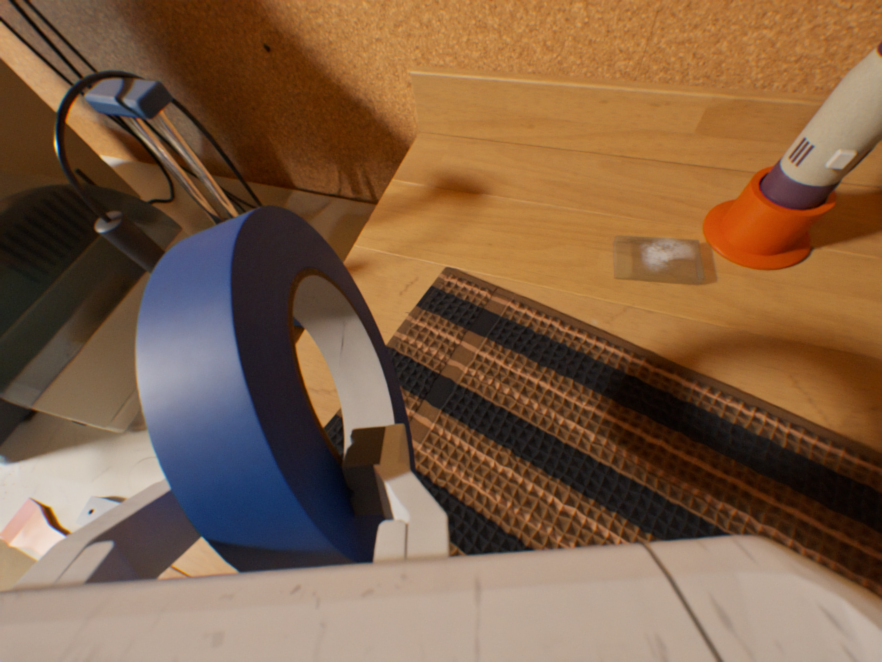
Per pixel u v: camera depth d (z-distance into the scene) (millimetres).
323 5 402
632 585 54
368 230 400
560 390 291
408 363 317
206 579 61
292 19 426
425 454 280
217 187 333
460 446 280
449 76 398
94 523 81
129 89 263
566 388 292
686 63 338
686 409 274
